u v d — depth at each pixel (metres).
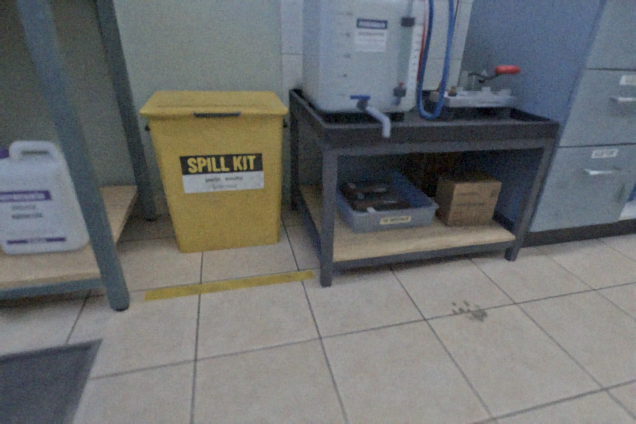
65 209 0.929
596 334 0.999
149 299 1.039
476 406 0.791
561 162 1.145
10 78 1.163
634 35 1.004
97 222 0.863
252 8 1.252
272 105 1.112
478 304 1.087
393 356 0.900
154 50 1.232
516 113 1.226
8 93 1.179
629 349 0.957
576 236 1.435
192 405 0.764
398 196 1.386
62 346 0.879
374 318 1.015
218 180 1.147
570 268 1.277
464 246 1.201
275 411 0.760
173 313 0.996
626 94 1.091
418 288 1.140
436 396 0.808
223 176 1.145
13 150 0.888
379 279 1.172
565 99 1.075
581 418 0.777
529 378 0.862
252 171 1.163
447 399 0.803
